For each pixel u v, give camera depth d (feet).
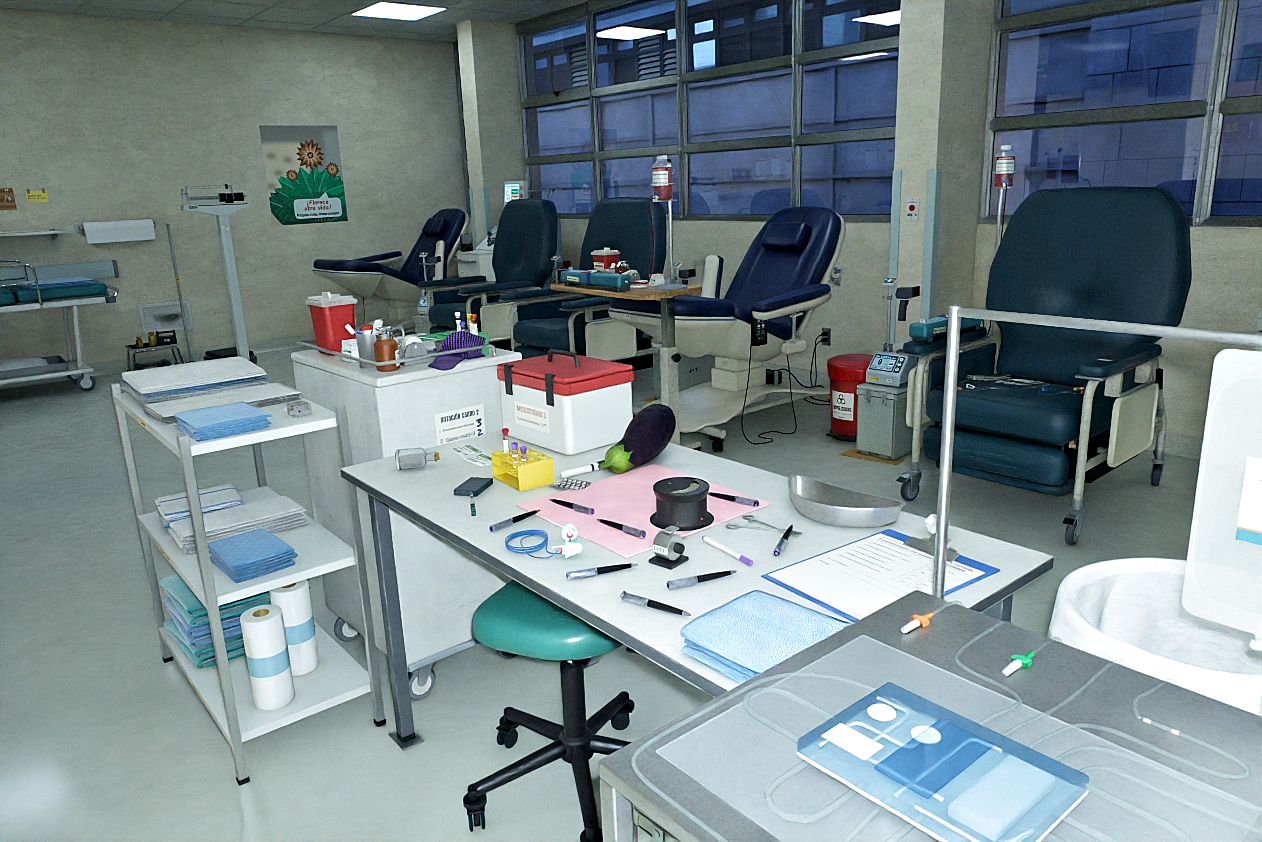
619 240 19.494
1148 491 12.633
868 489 13.143
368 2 22.401
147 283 24.507
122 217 23.843
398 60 27.874
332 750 7.462
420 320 24.449
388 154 28.209
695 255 21.919
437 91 28.877
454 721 7.803
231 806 6.822
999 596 4.567
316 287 27.504
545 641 5.951
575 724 6.669
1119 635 4.597
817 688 3.206
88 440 17.529
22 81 21.954
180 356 24.258
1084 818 2.518
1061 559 10.555
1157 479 12.684
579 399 7.009
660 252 18.832
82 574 11.200
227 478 14.816
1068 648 3.408
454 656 8.889
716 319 14.714
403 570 7.667
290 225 26.672
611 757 2.865
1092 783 2.659
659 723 7.661
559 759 7.231
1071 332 12.384
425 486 6.468
